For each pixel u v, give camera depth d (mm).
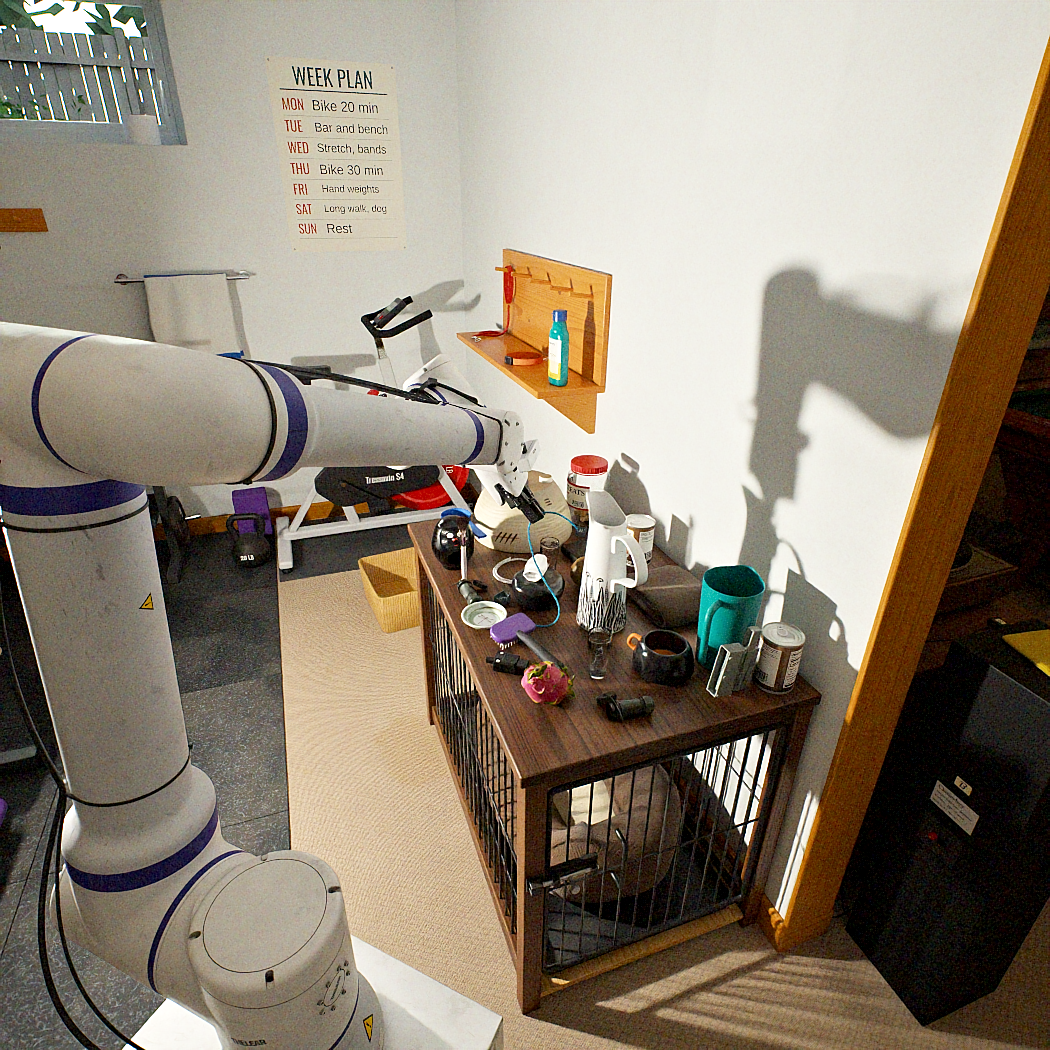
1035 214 823
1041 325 3932
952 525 1035
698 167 1363
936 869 1262
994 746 1112
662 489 1692
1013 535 3314
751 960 1474
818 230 1092
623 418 1835
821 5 1021
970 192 850
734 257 1299
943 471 973
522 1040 1331
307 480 3321
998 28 790
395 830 1763
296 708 2171
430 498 3246
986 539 3280
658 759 1170
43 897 682
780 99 1127
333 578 2894
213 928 696
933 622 1394
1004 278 851
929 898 1288
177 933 713
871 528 1079
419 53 2711
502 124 2375
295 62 2585
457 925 1537
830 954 1487
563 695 1164
